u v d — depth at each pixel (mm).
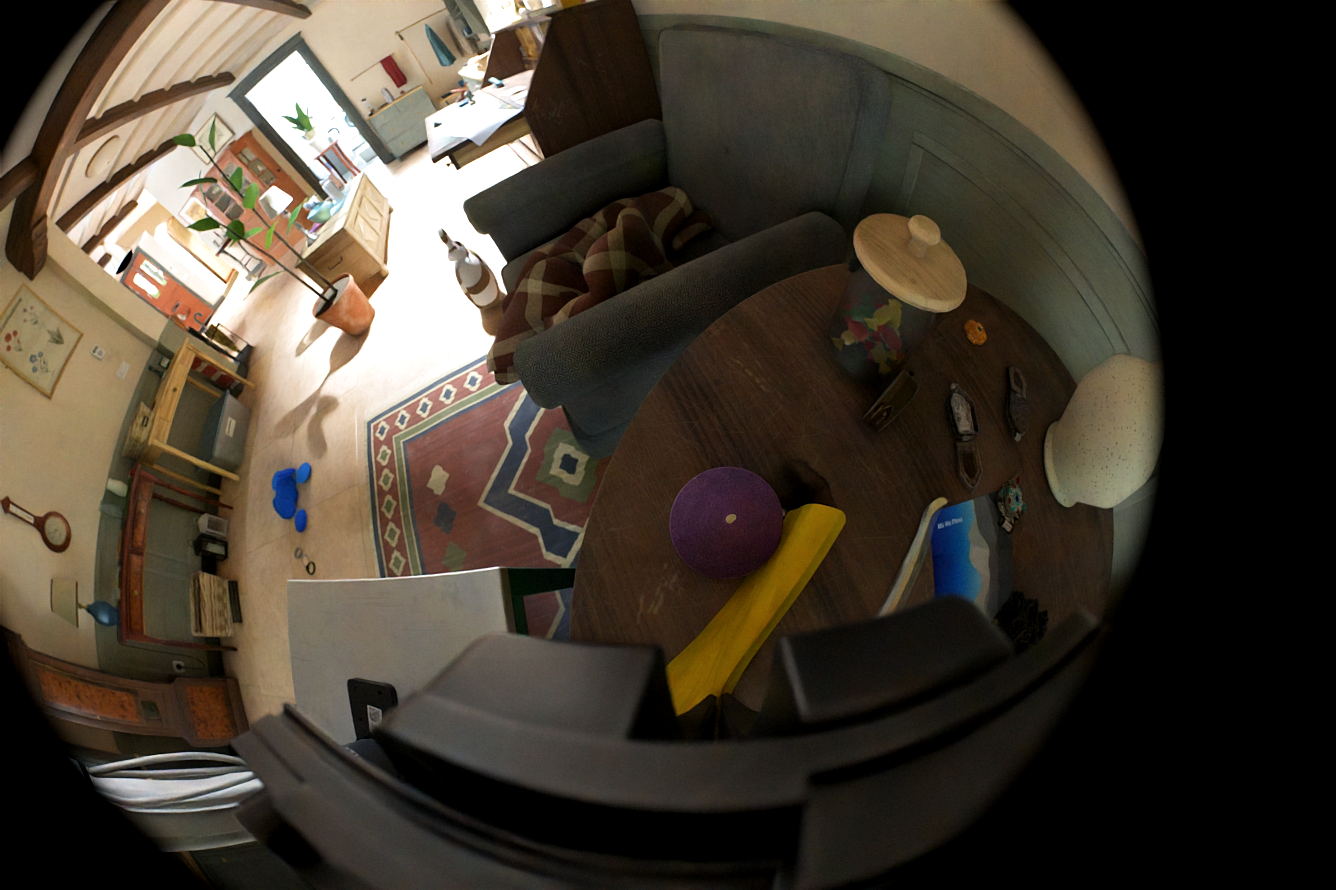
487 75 1391
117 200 1723
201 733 668
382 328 1922
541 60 792
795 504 265
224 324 4072
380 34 2491
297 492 1563
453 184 2615
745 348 349
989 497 172
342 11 1994
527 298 759
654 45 787
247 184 3240
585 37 745
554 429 1229
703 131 670
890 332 245
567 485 1121
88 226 1270
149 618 936
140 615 775
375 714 242
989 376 212
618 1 635
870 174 395
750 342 349
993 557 146
